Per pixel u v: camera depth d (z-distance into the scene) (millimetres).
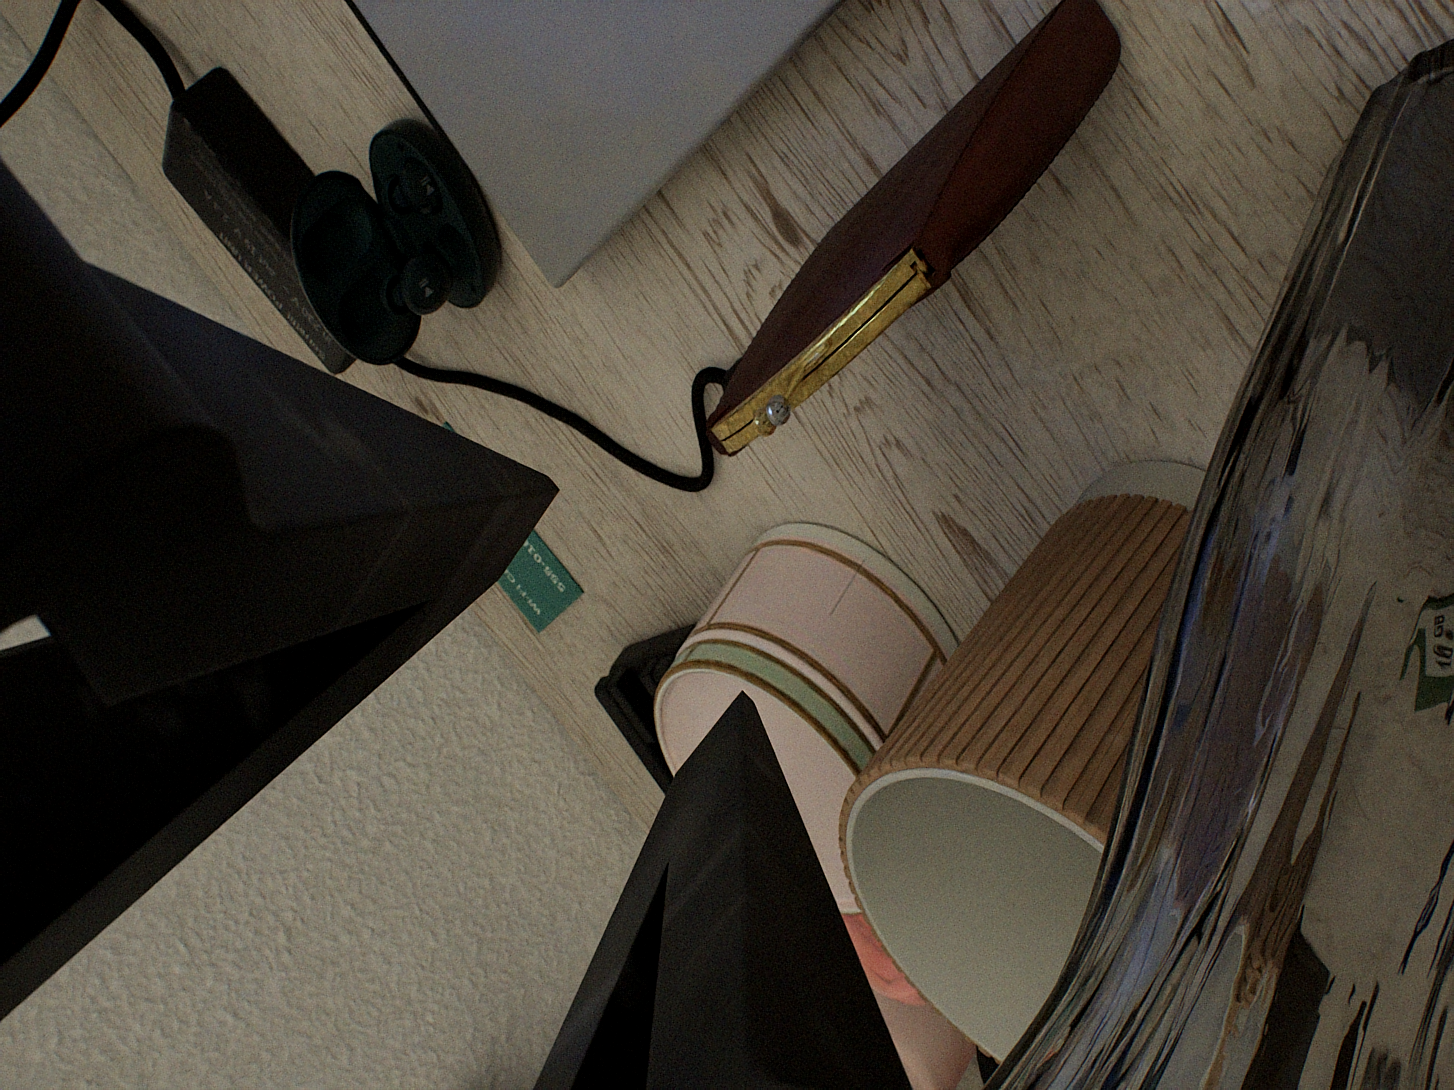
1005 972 360
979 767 287
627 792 666
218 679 95
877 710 422
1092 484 371
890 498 430
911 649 435
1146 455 360
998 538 411
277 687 97
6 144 597
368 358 475
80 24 566
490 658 664
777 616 433
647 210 422
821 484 446
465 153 419
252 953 576
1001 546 412
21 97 538
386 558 90
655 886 108
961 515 415
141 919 556
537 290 480
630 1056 99
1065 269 342
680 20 338
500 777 653
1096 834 274
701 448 464
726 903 89
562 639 617
